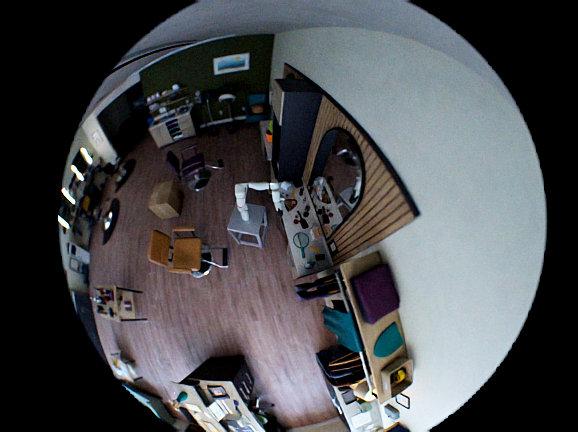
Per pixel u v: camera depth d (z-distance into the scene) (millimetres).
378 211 862
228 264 2125
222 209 2663
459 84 184
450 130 334
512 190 144
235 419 538
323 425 983
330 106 1036
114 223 1933
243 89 3091
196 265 1750
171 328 1567
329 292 1078
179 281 1975
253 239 2531
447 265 465
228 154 3260
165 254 1583
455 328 358
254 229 1889
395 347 663
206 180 2832
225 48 1744
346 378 815
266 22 522
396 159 664
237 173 3053
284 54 1647
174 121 2700
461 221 390
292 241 1791
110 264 1537
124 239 1913
